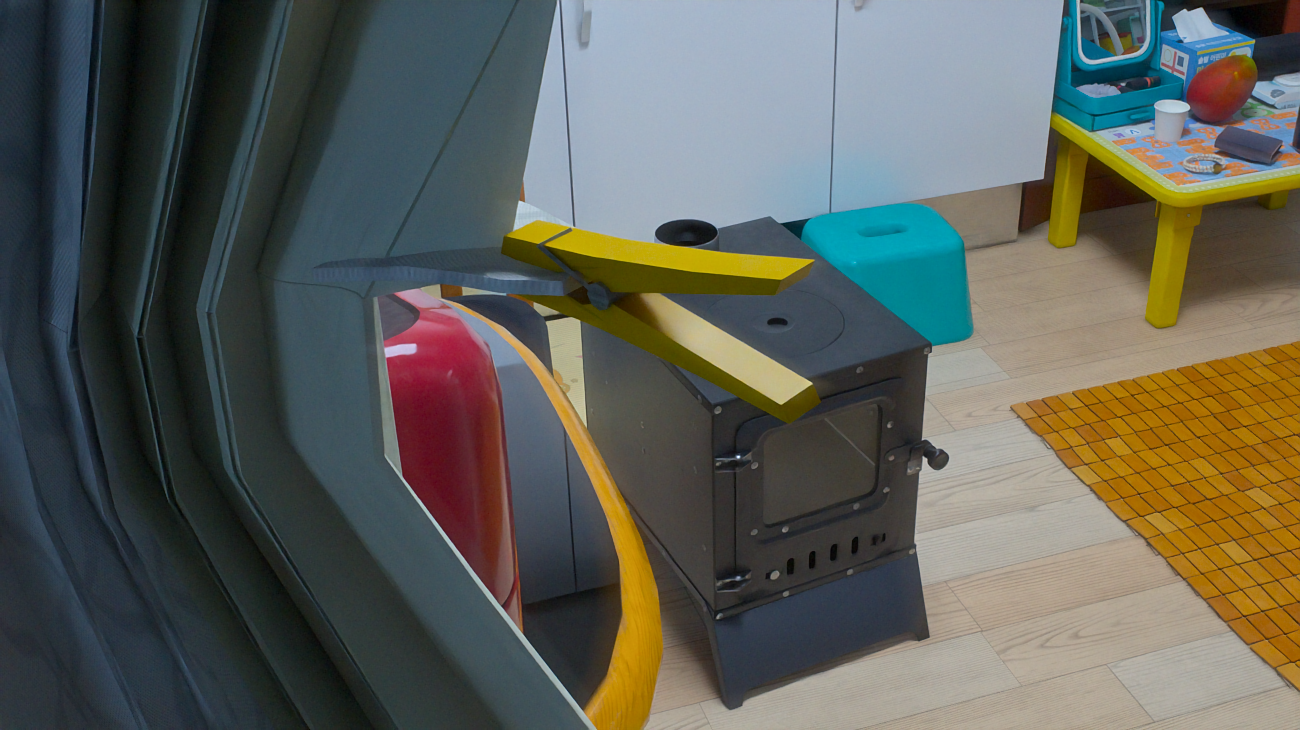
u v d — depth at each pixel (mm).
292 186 374
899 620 2021
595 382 2110
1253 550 2178
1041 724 1903
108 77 342
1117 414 2487
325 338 388
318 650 460
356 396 396
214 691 420
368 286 374
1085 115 2802
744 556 1879
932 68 2702
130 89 359
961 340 2710
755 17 2546
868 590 1996
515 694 475
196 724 447
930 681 1973
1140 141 2759
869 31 2626
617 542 1072
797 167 2715
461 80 354
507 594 748
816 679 1981
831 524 1915
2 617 400
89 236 355
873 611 2003
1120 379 2589
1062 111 2866
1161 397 2527
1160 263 2678
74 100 339
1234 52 2853
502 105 353
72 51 335
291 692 432
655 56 2524
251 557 431
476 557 711
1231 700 1930
